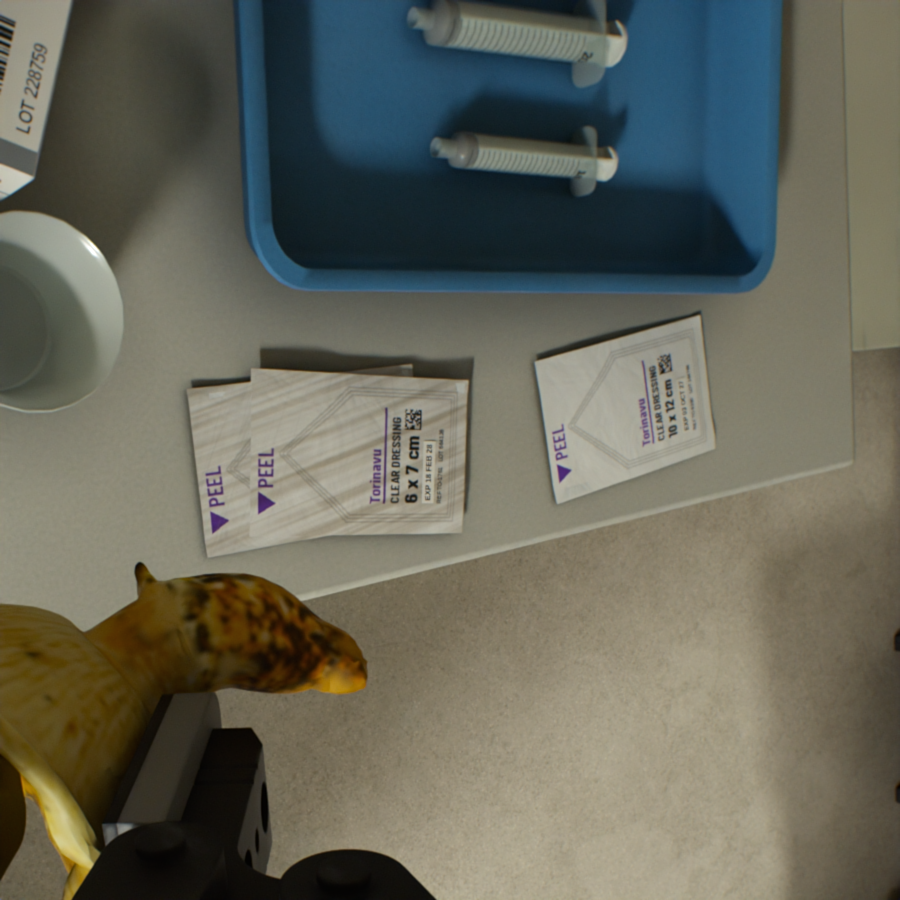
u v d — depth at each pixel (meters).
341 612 1.657
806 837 2.192
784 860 2.173
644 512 0.670
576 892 1.941
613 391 0.641
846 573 2.140
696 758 2.028
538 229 0.603
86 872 0.140
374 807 1.730
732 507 1.983
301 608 0.167
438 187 0.573
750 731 2.081
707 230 0.654
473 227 0.585
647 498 0.669
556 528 0.641
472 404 0.605
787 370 0.706
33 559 0.510
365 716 1.700
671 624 1.956
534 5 0.584
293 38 0.528
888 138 1.393
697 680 2.002
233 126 0.525
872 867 2.297
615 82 0.613
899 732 2.277
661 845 2.018
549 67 0.593
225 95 0.521
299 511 0.559
